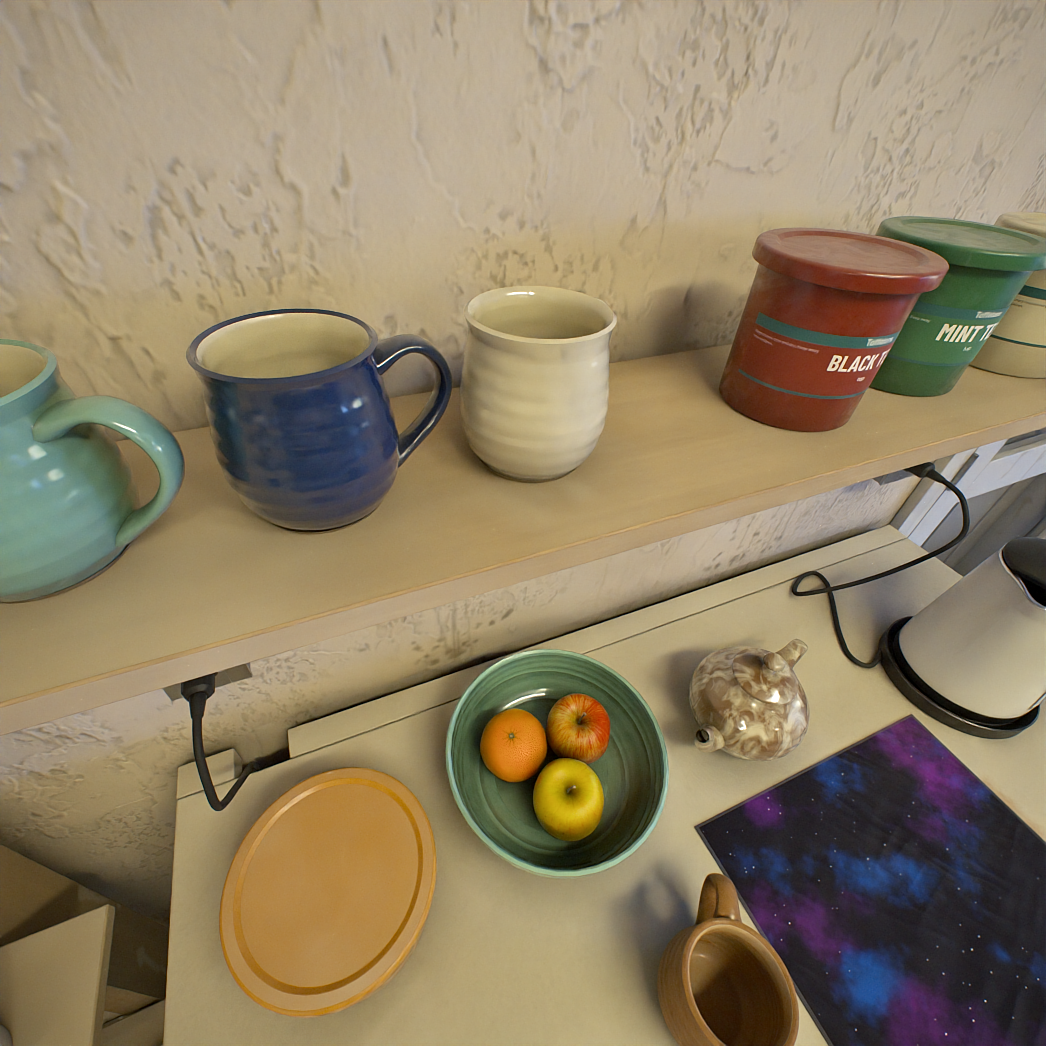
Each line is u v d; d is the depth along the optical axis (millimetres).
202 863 518
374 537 282
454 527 290
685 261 445
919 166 478
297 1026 434
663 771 535
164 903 826
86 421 206
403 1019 440
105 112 258
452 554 274
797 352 348
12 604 239
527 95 323
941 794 596
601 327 293
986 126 479
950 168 495
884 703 682
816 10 357
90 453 228
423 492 313
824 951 484
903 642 707
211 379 215
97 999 461
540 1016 444
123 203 282
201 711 429
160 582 252
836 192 461
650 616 776
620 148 365
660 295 457
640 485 326
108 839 654
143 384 342
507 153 339
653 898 511
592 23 312
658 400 412
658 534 310
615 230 402
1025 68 455
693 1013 380
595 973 467
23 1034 442
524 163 347
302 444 232
